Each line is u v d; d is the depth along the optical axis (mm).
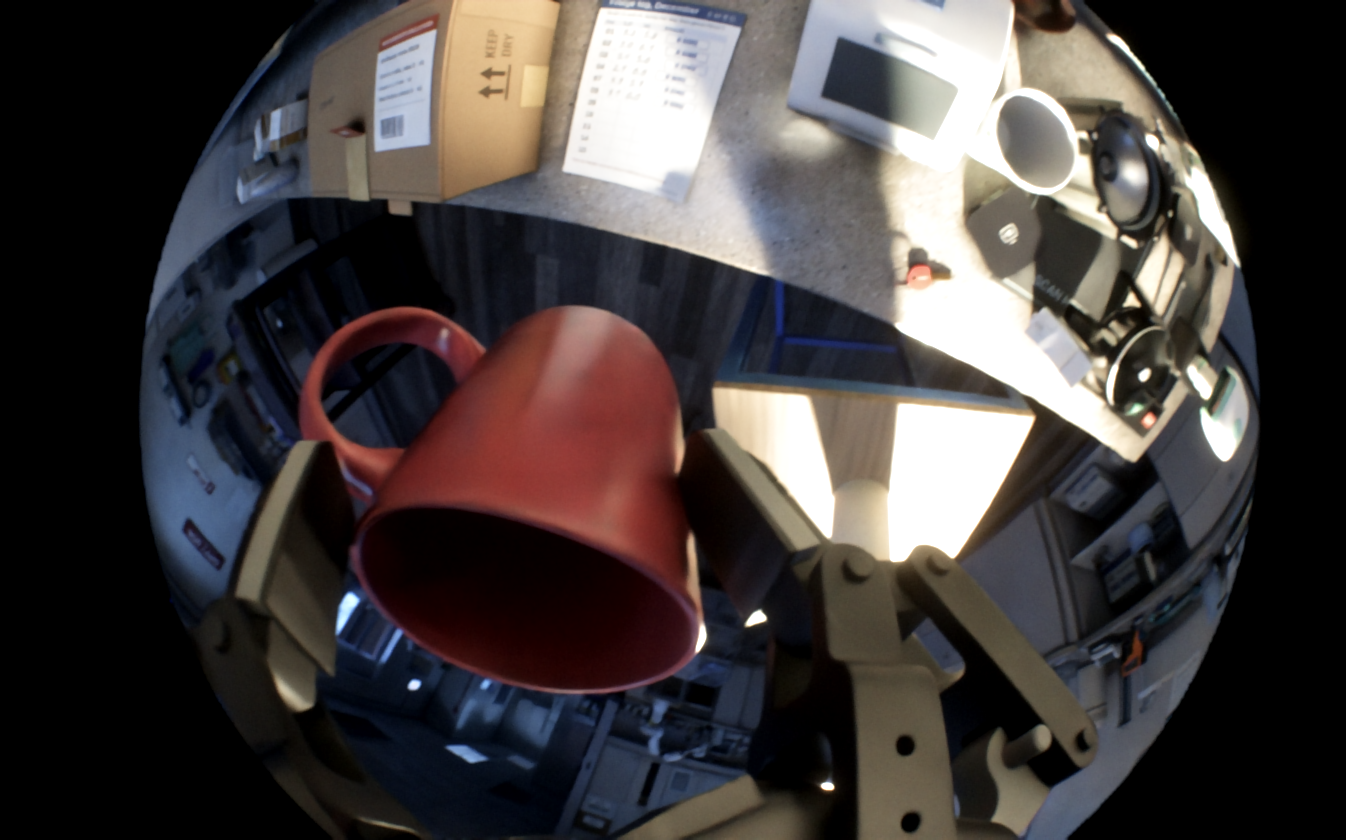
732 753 3597
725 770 3211
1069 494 1278
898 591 58
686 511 89
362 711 2892
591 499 60
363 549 57
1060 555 1145
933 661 60
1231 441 101
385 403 2694
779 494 69
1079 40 100
